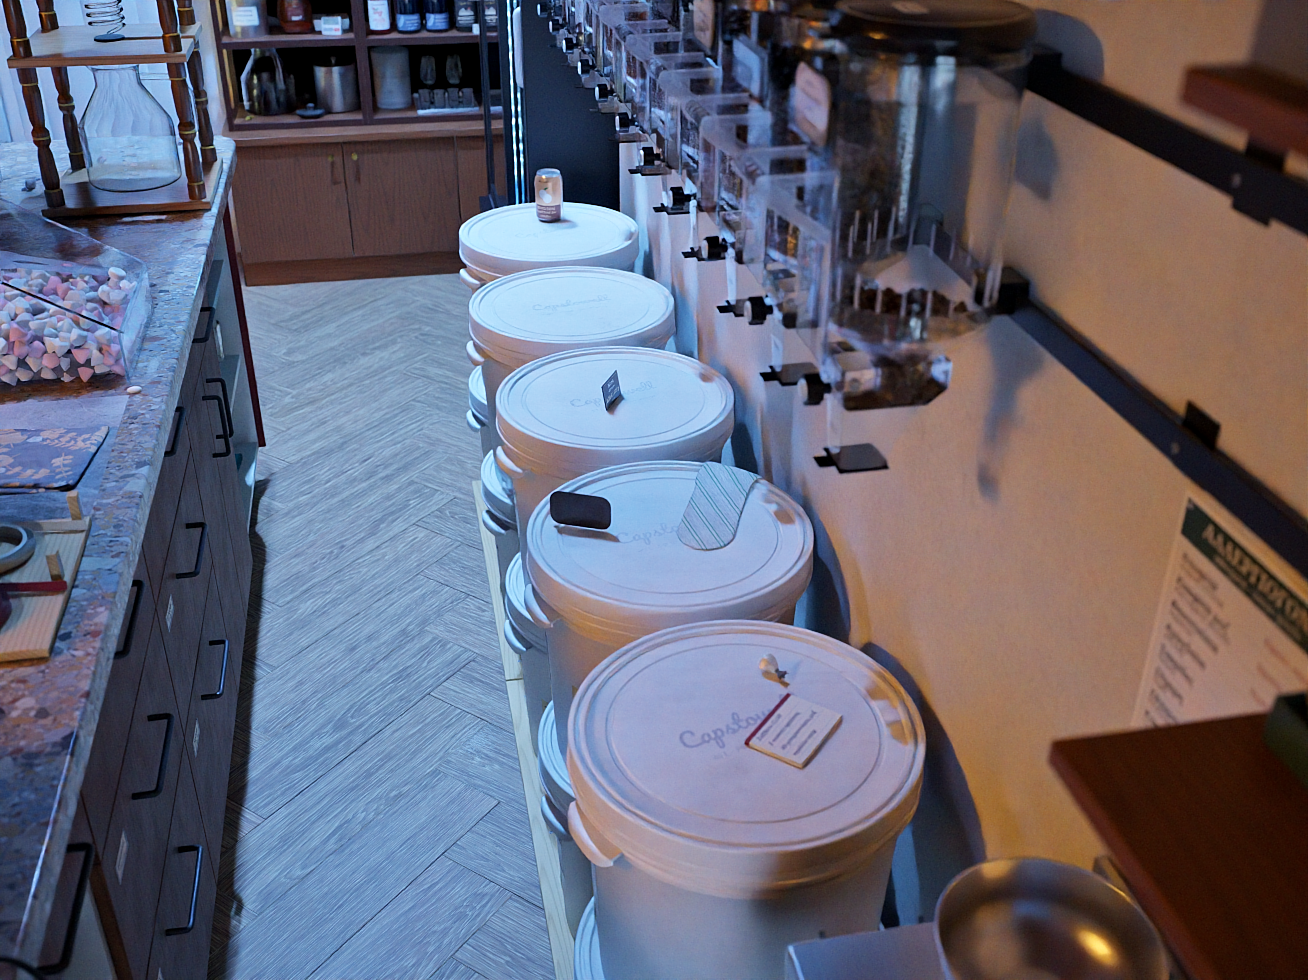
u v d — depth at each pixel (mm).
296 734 2764
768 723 1567
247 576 3026
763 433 2272
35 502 1711
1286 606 926
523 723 2753
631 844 1444
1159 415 1032
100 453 1827
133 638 1640
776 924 1469
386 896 2382
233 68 4931
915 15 1088
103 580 1556
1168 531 1069
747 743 1539
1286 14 570
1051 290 1223
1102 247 1128
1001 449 1358
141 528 1709
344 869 2438
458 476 3724
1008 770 1415
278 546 3399
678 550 1909
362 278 5052
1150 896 692
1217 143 930
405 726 2789
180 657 2131
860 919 1544
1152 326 1064
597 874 1597
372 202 4889
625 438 2212
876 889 1548
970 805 1527
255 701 2857
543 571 1854
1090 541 1195
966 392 1430
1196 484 1019
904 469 1633
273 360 4400
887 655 1757
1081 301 1171
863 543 1811
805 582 1899
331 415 4050
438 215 4961
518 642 2469
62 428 1883
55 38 2709
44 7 2764
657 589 1822
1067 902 1169
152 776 1844
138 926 1681
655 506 2017
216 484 2690
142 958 1687
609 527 1963
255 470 3530
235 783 2635
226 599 2677
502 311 2691
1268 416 931
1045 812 1337
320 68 4821
